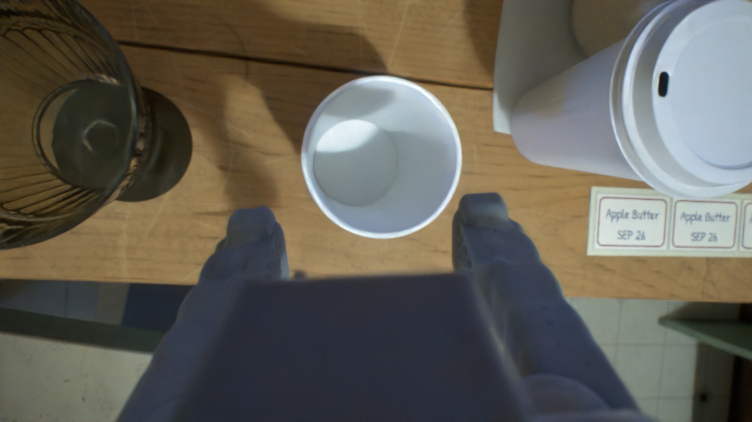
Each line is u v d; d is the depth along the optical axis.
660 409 1.453
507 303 0.117
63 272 0.287
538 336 0.102
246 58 0.306
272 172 0.308
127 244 0.293
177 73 0.293
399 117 0.276
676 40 0.194
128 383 0.332
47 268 0.285
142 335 0.368
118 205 0.291
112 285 0.989
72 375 0.324
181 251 0.300
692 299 0.379
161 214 0.296
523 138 0.320
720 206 0.375
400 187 0.300
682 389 1.465
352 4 0.312
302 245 0.314
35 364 0.320
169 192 0.296
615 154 0.228
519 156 0.341
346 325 0.050
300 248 0.314
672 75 0.195
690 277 0.376
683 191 0.211
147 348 0.341
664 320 1.410
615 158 0.231
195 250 0.301
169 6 0.290
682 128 0.200
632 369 1.425
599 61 0.237
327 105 0.224
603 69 0.228
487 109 0.335
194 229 0.300
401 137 0.296
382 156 0.313
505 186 0.340
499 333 0.125
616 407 0.082
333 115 0.268
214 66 0.297
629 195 0.359
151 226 0.295
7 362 0.316
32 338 0.319
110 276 0.292
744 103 0.205
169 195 0.296
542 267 0.128
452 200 0.333
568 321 0.105
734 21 0.201
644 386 1.437
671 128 0.196
